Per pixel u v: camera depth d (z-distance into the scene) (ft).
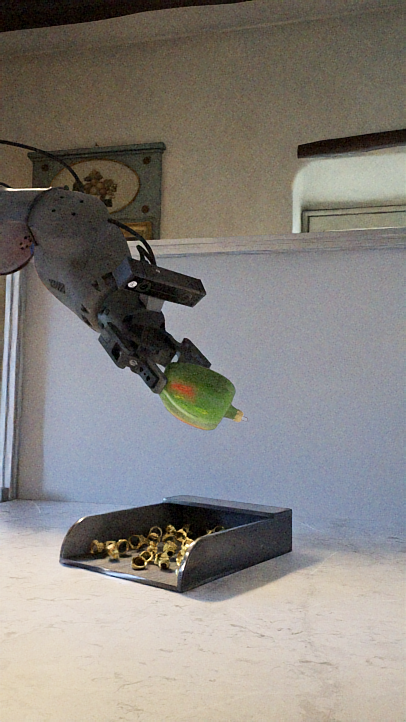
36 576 3.163
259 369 5.212
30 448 5.659
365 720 1.790
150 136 9.269
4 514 4.863
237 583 3.099
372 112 8.529
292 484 5.073
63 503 5.425
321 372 5.087
